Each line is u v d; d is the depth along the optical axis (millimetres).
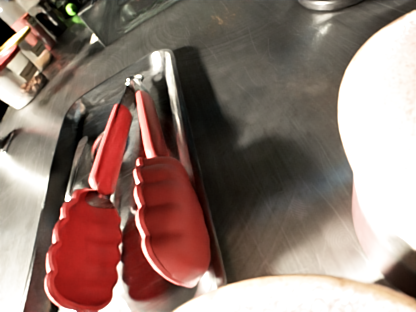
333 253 129
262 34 265
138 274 170
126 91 267
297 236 143
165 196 131
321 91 192
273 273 137
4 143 418
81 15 408
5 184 337
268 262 141
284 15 270
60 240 140
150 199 129
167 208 125
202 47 301
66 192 232
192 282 125
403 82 67
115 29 480
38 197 279
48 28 691
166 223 119
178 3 424
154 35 384
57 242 138
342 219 137
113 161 209
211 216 157
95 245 181
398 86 67
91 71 417
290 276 56
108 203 195
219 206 175
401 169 57
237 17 309
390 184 57
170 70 289
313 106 187
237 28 293
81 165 272
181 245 116
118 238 189
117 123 232
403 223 52
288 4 279
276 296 54
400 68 70
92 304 150
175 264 113
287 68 221
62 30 713
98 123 305
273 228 151
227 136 207
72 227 171
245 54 257
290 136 182
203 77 265
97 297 156
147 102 228
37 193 285
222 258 154
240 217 164
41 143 353
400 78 68
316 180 156
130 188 220
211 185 188
